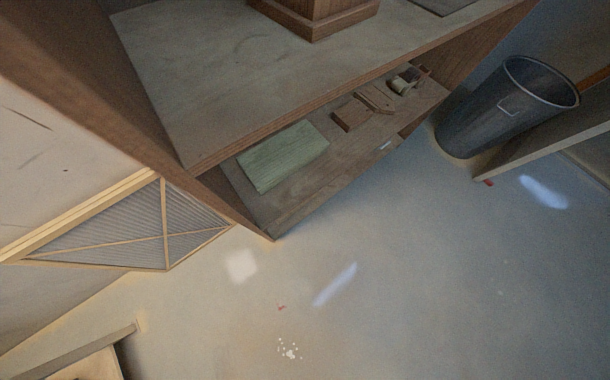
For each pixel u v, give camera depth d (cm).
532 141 100.4
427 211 111.6
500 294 92.8
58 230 41.8
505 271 97.9
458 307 90.0
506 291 93.5
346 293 91.8
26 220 38.3
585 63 102.9
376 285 93.7
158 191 55.5
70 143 33.4
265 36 22.4
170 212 65.6
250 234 102.3
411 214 110.4
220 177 38.5
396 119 73.0
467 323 87.0
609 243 106.5
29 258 42.0
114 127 8.5
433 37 24.4
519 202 116.6
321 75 19.5
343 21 22.6
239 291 90.3
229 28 23.0
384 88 80.6
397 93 79.7
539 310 89.8
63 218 42.5
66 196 40.6
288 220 96.4
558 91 88.0
